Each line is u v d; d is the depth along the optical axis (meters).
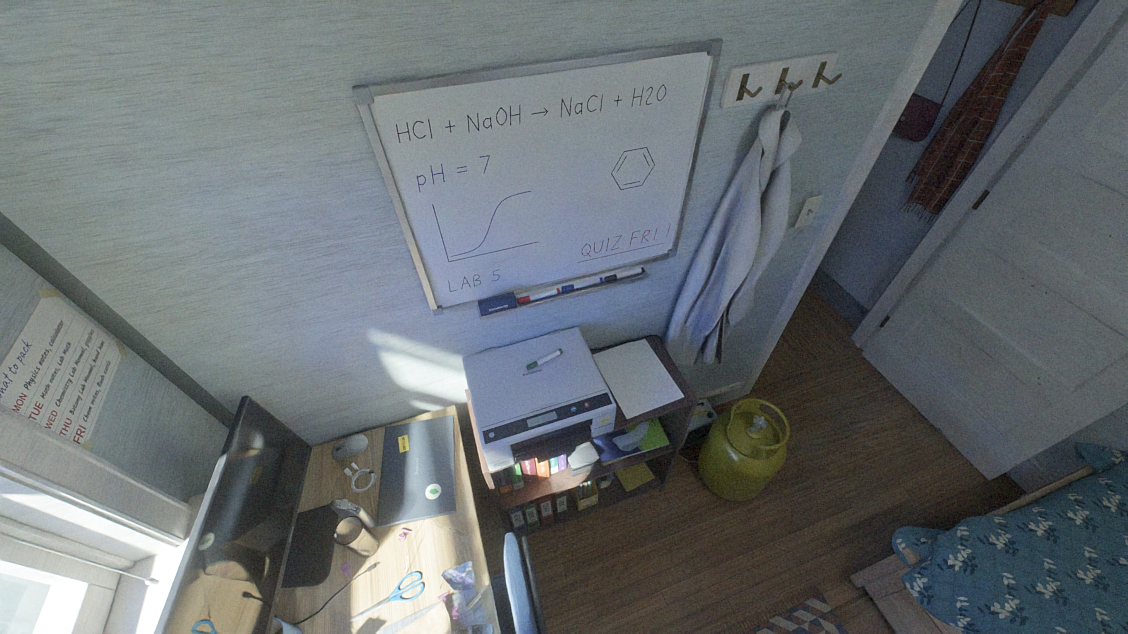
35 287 0.818
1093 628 1.233
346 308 1.123
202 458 1.142
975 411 2.044
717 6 0.903
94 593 0.880
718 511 1.989
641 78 0.948
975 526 1.415
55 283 0.853
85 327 0.899
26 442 0.719
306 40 0.721
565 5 0.810
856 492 2.041
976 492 2.037
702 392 2.218
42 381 0.783
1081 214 1.543
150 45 0.664
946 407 2.165
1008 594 1.286
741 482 1.796
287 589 1.155
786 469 2.117
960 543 1.384
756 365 2.164
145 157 0.759
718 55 0.961
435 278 1.141
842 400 2.371
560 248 1.212
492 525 1.957
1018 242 1.724
